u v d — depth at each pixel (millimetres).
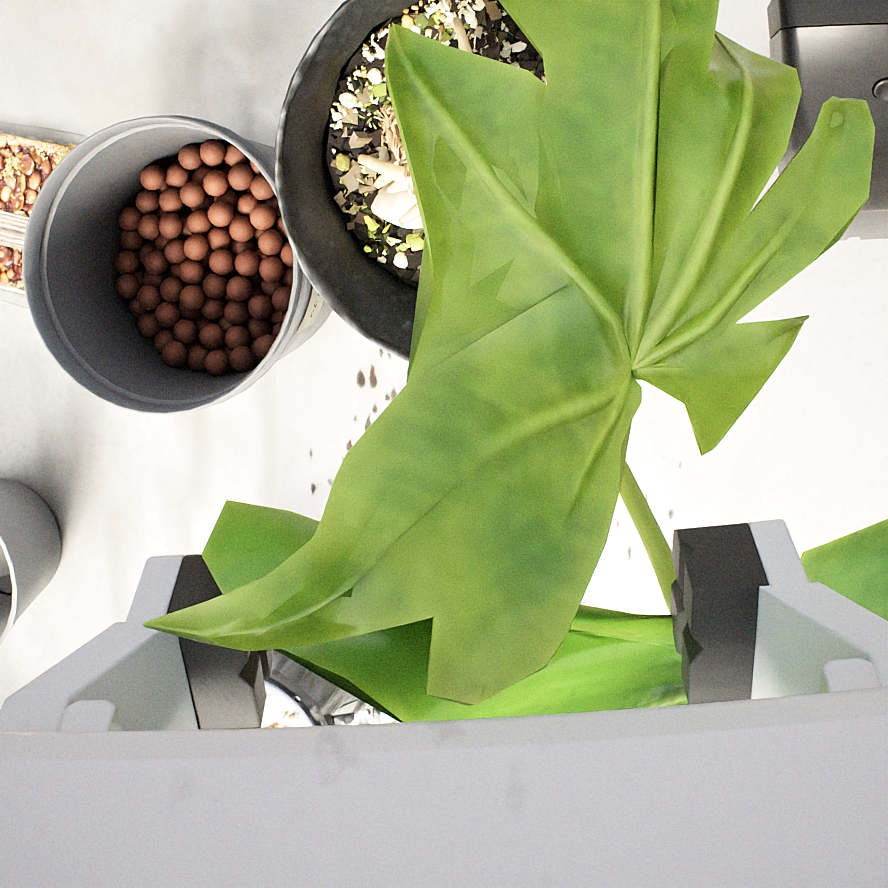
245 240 607
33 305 551
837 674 143
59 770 126
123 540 683
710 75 182
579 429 170
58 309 568
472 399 163
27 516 653
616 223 175
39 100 650
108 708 146
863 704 127
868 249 598
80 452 679
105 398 550
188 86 637
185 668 167
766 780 119
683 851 112
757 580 162
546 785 121
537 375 168
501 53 362
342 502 156
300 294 541
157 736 131
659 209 177
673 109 177
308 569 153
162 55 636
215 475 668
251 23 627
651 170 176
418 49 176
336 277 370
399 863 113
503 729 129
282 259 601
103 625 694
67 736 132
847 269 602
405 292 385
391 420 159
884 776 117
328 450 657
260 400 658
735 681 168
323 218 368
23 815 120
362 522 155
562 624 158
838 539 194
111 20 637
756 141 178
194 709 170
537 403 168
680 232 178
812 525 624
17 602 615
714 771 120
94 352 579
